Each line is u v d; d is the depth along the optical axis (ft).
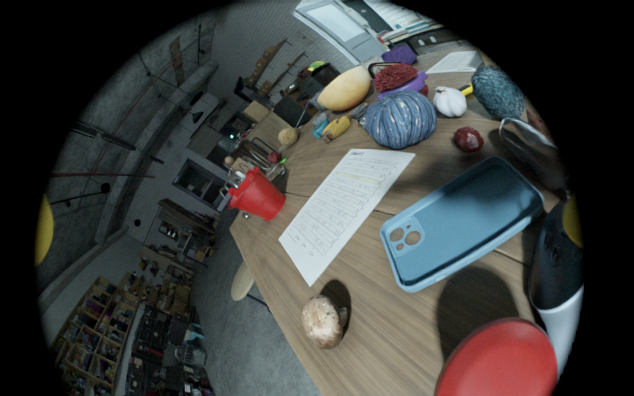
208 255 16.293
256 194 1.219
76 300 6.004
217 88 13.954
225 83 12.622
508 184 0.322
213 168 19.952
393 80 0.634
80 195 5.576
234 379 5.272
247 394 4.526
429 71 0.801
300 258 0.908
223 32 5.386
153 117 9.213
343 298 0.637
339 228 0.800
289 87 10.683
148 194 17.230
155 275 15.954
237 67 9.645
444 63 0.699
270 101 12.075
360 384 0.457
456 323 0.355
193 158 18.351
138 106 6.266
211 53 7.917
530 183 0.244
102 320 6.885
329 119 1.662
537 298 0.184
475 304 0.336
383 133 0.649
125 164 9.645
